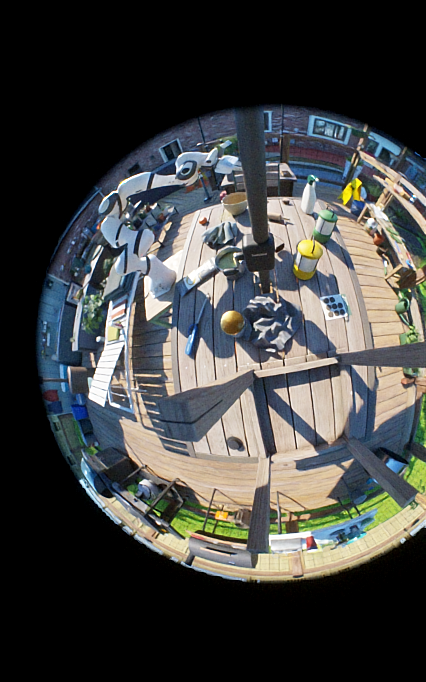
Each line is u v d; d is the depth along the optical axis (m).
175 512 0.631
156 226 1.196
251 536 0.104
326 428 0.501
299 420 0.507
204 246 0.608
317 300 0.573
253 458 0.505
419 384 1.131
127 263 0.361
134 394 1.238
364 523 0.336
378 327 1.313
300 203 0.647
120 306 0.969
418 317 1.154
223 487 1.123
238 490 1.121
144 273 0.507
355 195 1.341
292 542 0.340
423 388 1.052
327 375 0.524
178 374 0.543
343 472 1.141
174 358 0.549
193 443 0.510
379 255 1.417
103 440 1.086
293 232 0.613
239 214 0.634
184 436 0.095
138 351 1.294
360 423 0.518
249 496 1.109
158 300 0.696
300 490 1.122
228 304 0.572
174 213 1.490
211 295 0.577
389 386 1.245
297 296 0.574
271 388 0.521
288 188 0.987
